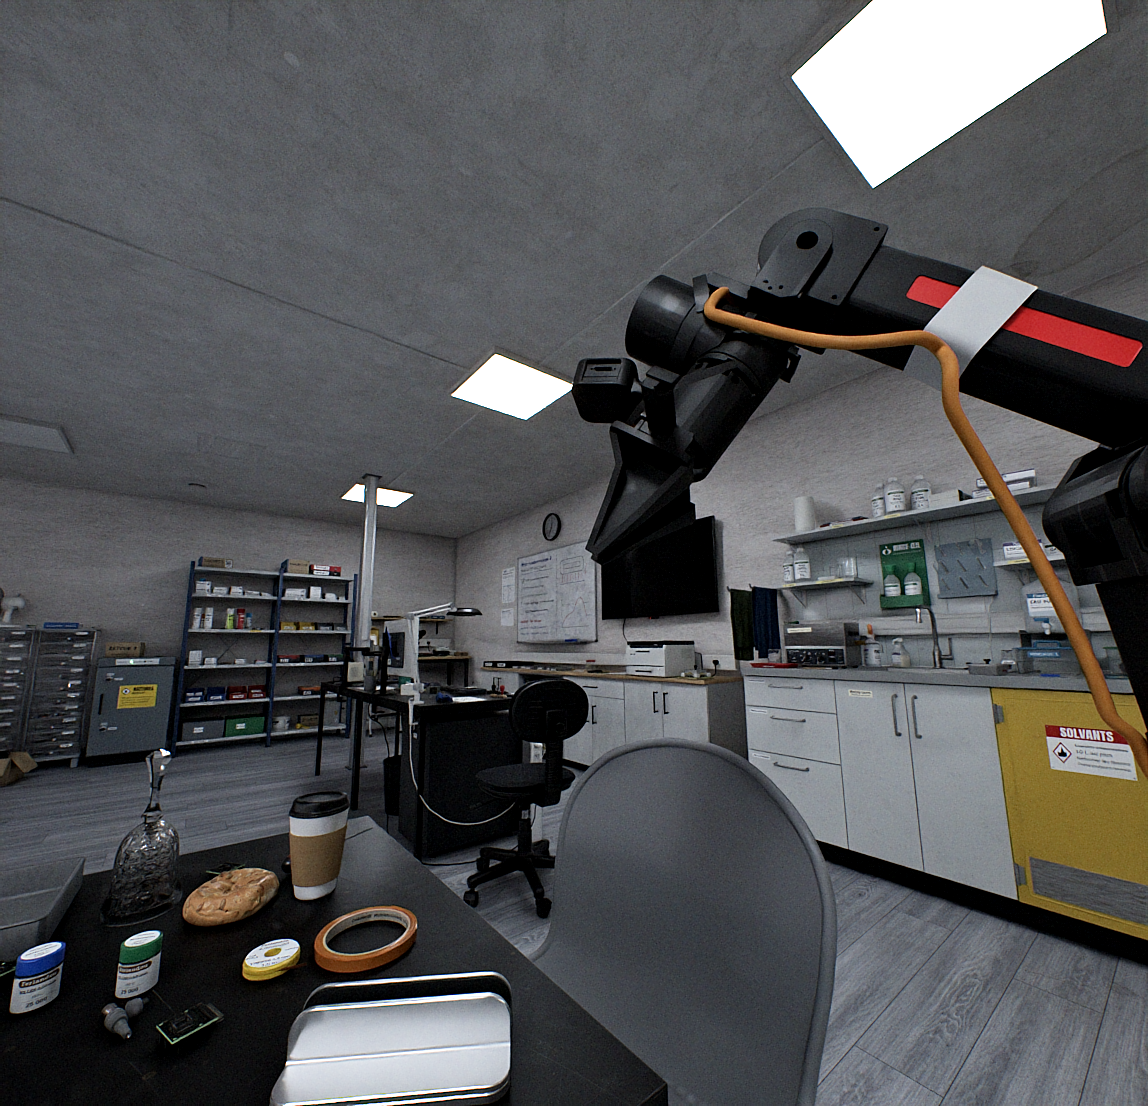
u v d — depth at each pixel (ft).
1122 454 0.990
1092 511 0.931
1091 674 0.958
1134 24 4.210
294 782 12.418
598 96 4.729
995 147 5.248
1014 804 5.881
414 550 22.536
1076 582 1.008
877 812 7.035
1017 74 4.477
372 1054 1.099
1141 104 4.839
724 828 2.485
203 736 15.926
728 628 11.538
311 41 4.282
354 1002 1.126
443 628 22.930
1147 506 0.826
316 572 18.534
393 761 10.638
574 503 16.668
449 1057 1.095
